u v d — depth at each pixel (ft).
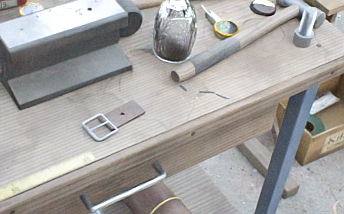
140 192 4.713
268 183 4.308
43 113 2.984
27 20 2.951
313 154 6.401
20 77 3.025
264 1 3.713
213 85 3.215
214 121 3.081
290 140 3.942
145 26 3.493
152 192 4.693
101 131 2.937
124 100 3.088
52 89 3.034
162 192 4.700
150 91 3.146
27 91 2.998
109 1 3.104
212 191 5.147
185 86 3.192
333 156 6.592
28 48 2.842
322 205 6.144
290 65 3.372
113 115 2.996
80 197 3.012
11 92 2.997
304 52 3.456
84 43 3.125
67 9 3.033
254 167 6.399
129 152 2.867
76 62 3.140
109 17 3.020
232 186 6.209
